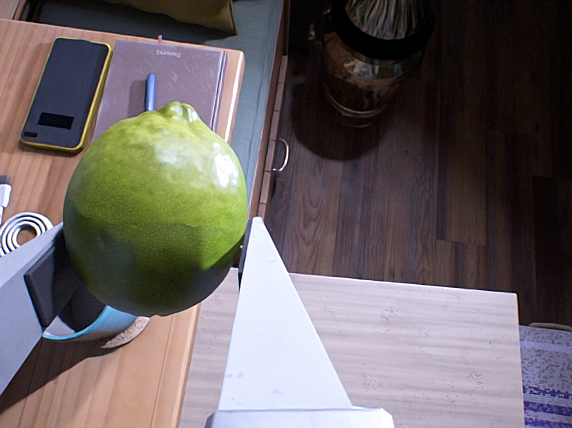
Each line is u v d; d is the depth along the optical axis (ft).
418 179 4.320
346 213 4.183
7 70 1.738
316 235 4.107
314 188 4.240
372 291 1.916
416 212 4.220
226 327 1.843
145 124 0.400
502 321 1.906
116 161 0.374
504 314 1.915
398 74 3.514
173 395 1.428
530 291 4.052
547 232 4.226
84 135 1.643
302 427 0.213
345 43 3.316
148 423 1.401
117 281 0.387
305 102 4.505
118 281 0.387
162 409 1.415
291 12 4.139
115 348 1.461
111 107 1.649
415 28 3.187
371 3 3.061
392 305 1.903
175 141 0.394
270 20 2.961
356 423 0.214
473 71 4.711
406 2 3.016
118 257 0.375
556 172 4.414
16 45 1.772
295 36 4.461
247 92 2.770
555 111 4.618
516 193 4.327
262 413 0.220
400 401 1.793
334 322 1.870
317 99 4.522
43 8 2.862
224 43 2.842
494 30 4.879
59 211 1.585
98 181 0.373
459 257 4.113
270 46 2.922
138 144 0.380
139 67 1.703
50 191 1.605
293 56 4.656
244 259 0.399
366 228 4.150
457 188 4.312
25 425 1.383
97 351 1.456
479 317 1.906
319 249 4.070
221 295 1.880
